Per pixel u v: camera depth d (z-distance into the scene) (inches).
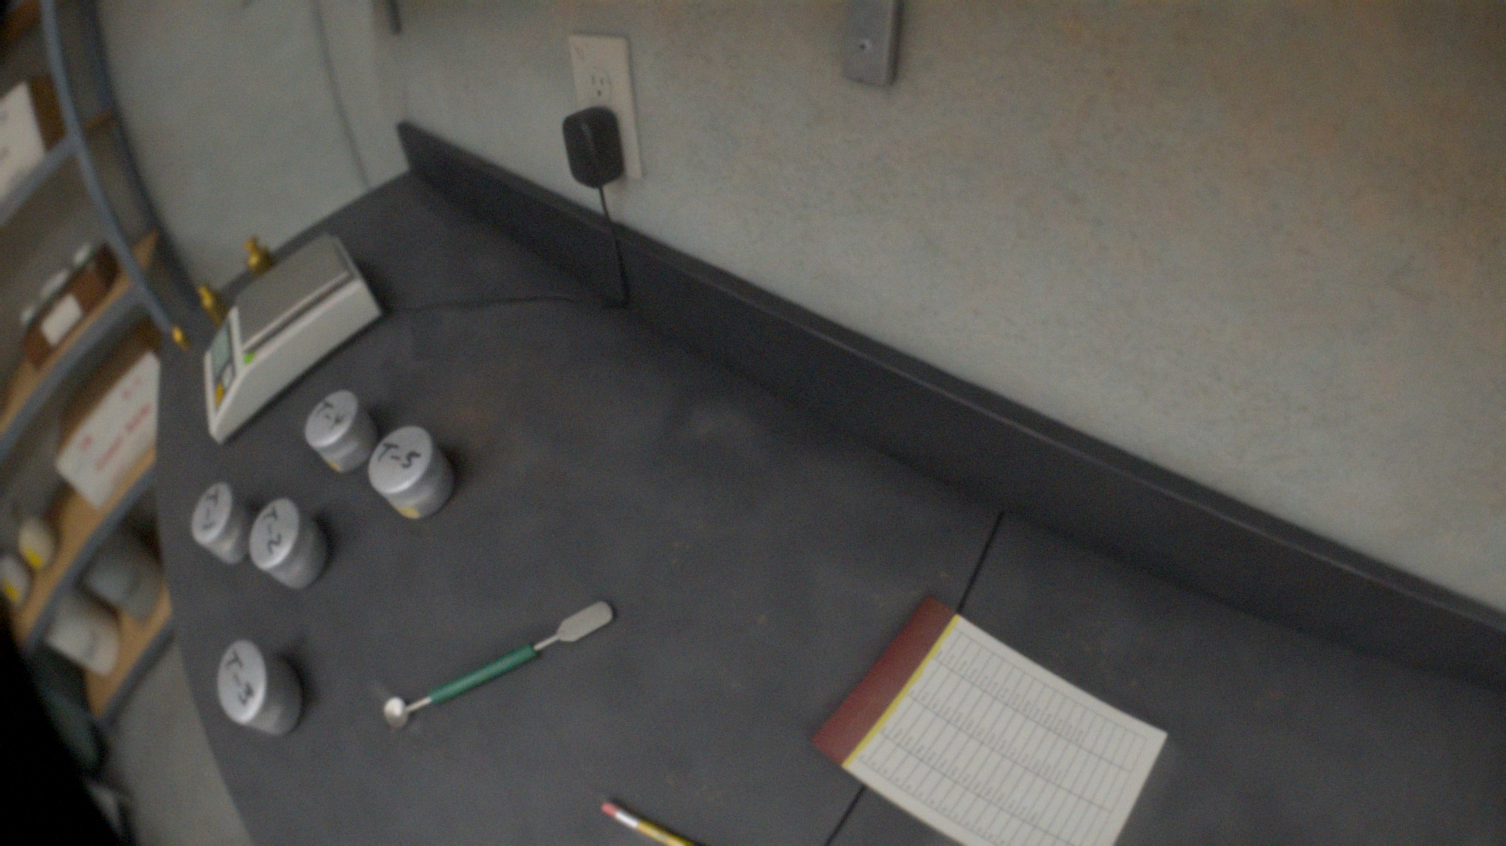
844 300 14.42
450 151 23.17
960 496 15.12
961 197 10.83
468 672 8.76
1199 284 8.95
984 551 13.83
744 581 12.50
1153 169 8.34
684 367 18.19
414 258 21.68
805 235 13.81
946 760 9.09
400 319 18.21
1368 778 6.21
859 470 15.61
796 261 14.54
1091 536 13.29
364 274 20.29
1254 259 8.04
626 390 17.06
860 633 11.70
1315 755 7.55
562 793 7.38
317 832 3.56
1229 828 6.68
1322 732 8.05
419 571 10.63
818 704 10.18
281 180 36.89
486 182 21.73
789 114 11.86
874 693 10.35
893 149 11.02
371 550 10.57
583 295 20.69
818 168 12.34
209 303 14.34
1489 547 6.26
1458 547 7.02
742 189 14.06
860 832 7.78
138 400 16.90
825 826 7.86
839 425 16.44
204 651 5.12
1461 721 5.90
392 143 32.64
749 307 15.42
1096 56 7.80
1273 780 7.40
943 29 8.94
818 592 12.49
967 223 11.11
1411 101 4.86
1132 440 11.84
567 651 10.18
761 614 11.85
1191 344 9.69
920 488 15.26
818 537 13.75
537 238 21.39
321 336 14.92
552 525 12.82
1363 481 8.45
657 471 14.79
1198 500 10.81
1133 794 7.98
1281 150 6.79
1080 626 11.90
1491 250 4.72
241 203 32.34
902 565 13.27
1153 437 11.44
